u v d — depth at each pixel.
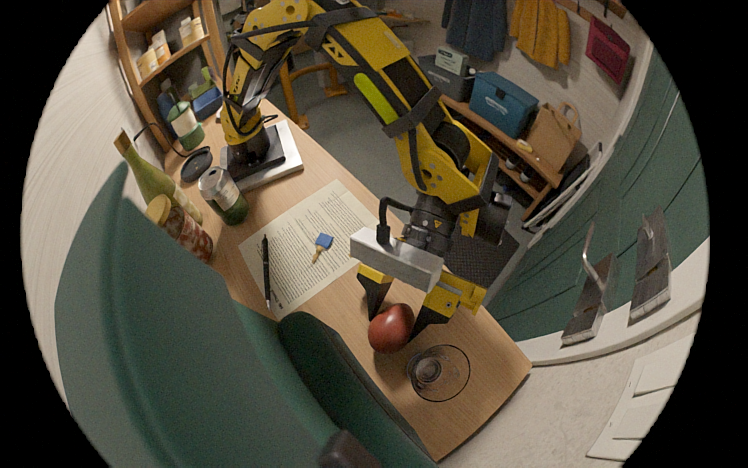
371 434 0.116
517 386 0.290
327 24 0.120
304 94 2.305
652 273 0.075
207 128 0.625
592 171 0.691
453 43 1.175
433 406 0.270
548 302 0.470
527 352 0.344
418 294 0.357
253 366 0.074
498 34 0.849
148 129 0.490
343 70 0.166
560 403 0.146
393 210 1.506
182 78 0.855
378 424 0.121
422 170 0.221
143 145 0.426
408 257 0.203
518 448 0.133
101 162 0.176
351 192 0.453
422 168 0.212
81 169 0.102
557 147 0.975
